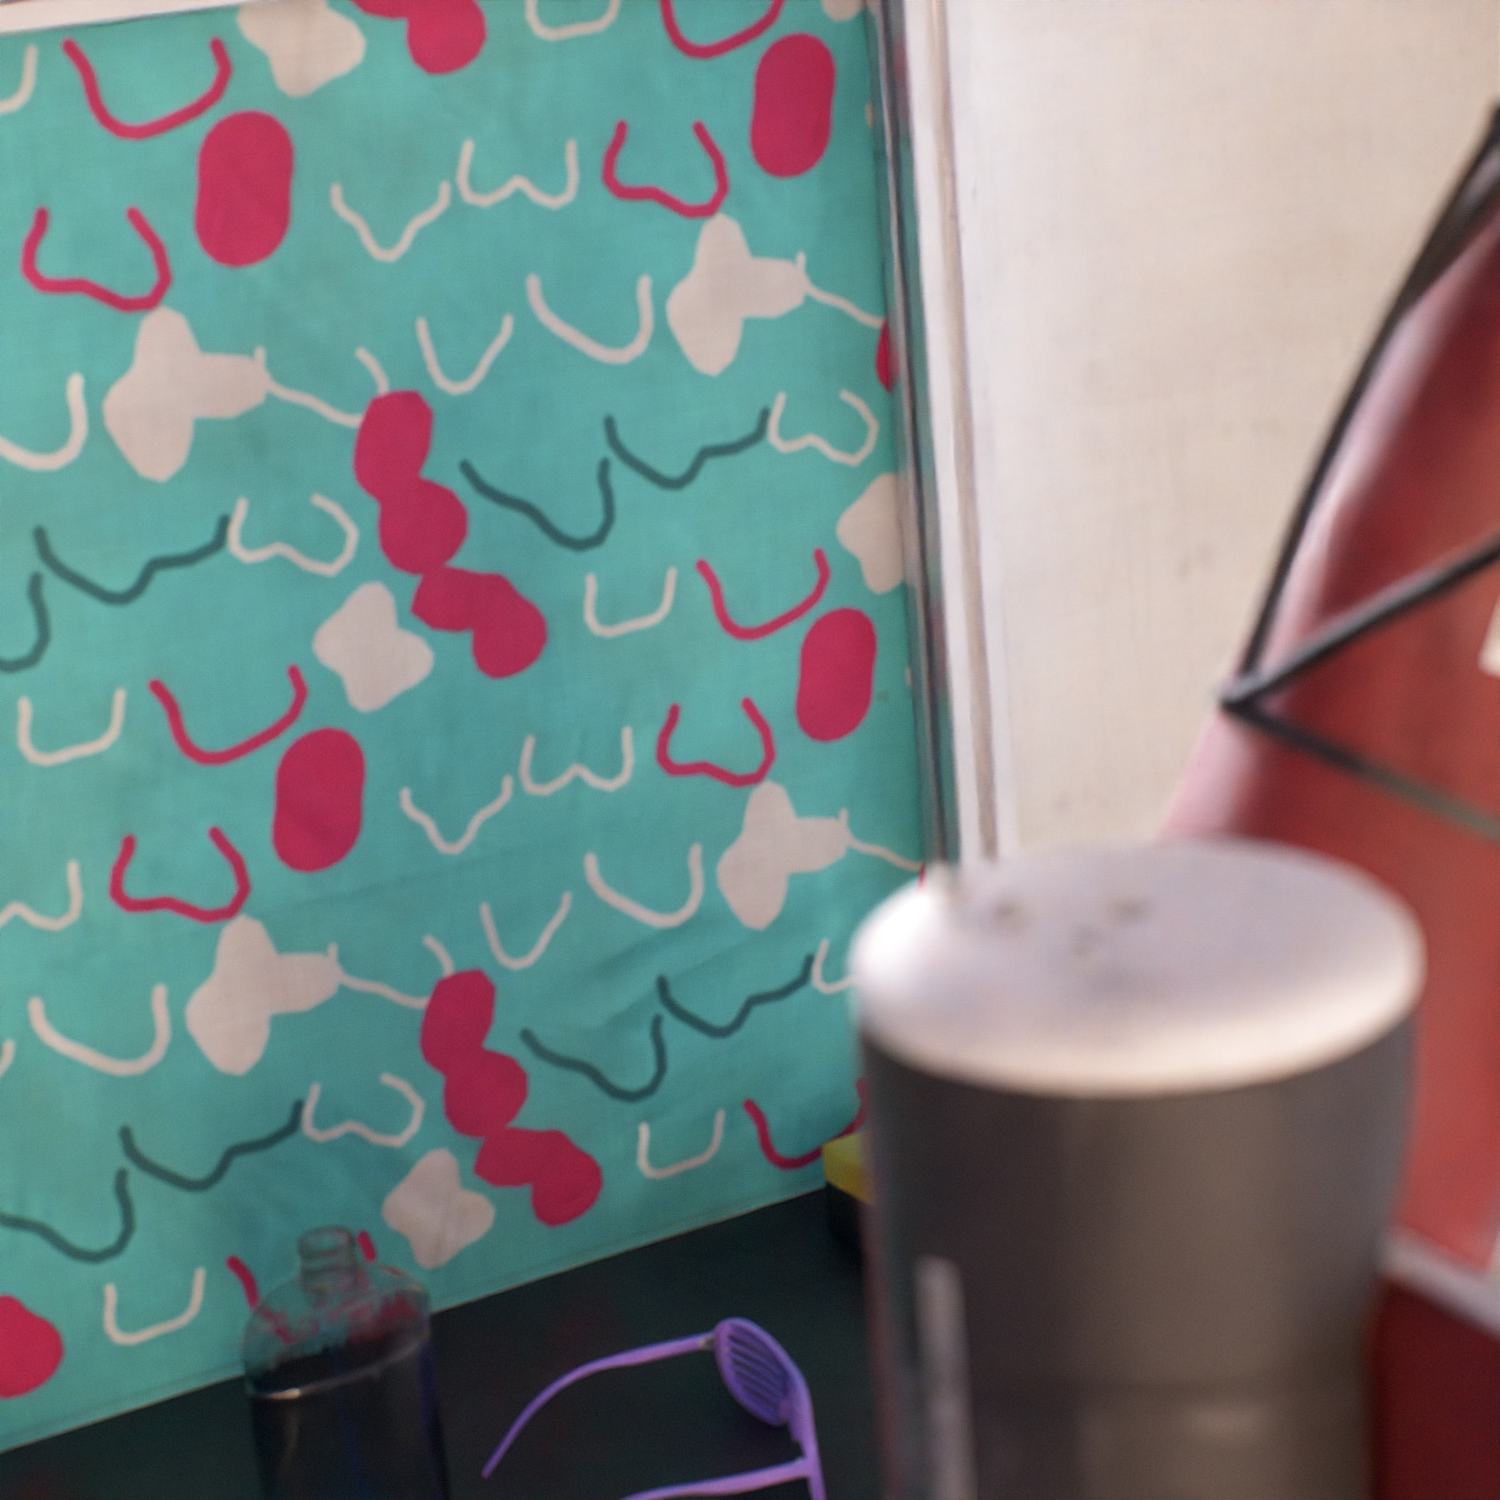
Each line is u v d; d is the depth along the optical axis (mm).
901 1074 500
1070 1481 501
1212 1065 479
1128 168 2153
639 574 1859
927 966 502
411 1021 1845
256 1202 1821
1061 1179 486
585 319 1810
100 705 1719
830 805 1952
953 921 516
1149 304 2183
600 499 1837
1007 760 1959
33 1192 1755
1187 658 2258
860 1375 1778
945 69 1845
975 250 1876
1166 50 2149
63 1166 1761
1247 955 493
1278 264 2229
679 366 1844
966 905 522
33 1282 1766
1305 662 715
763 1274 1900
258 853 1779
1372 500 748
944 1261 503
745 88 1830
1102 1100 481
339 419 1752
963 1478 513
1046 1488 503
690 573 1874
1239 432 2241
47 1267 1768
